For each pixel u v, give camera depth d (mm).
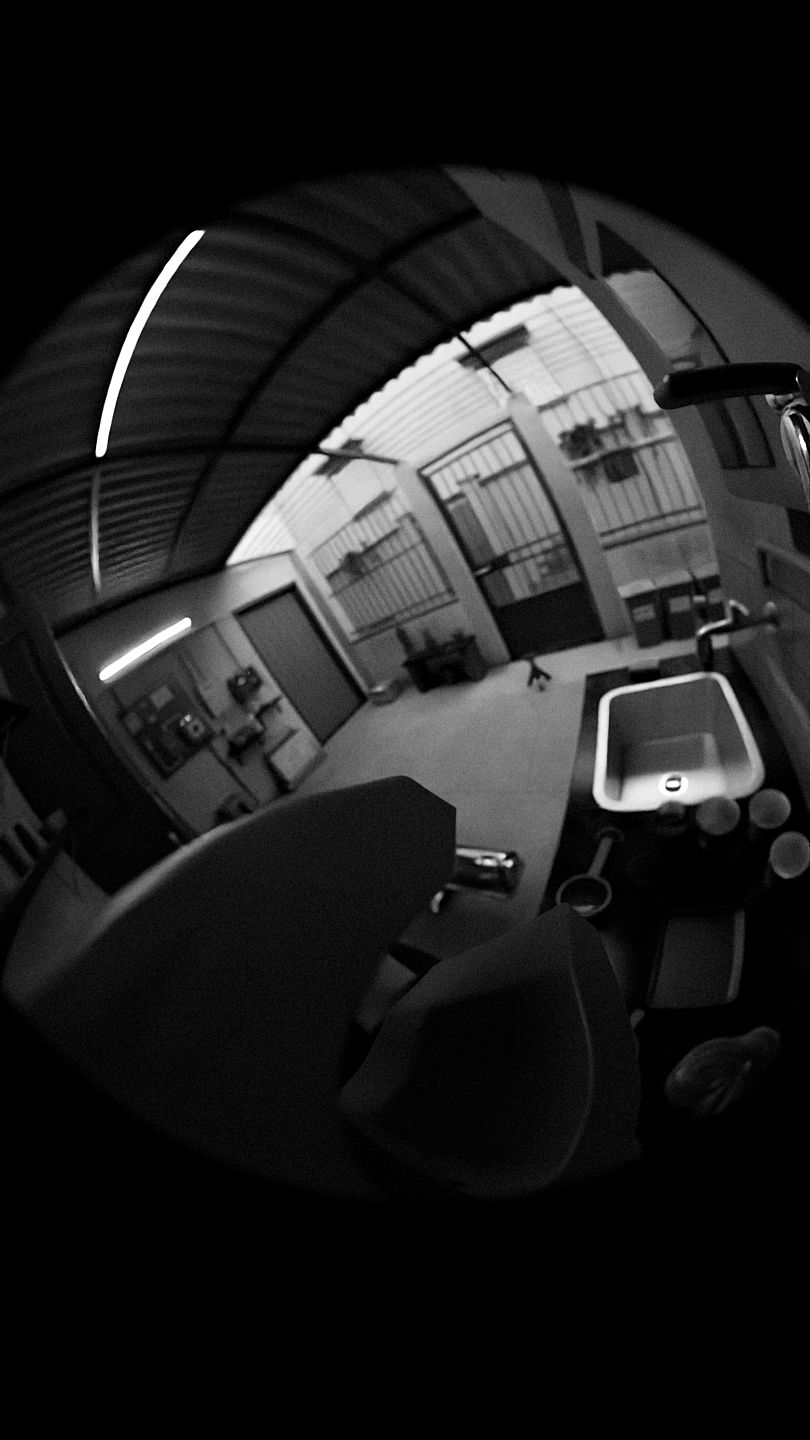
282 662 3875
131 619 2315
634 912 332
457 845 1211
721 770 581
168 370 556
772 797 271
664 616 2358
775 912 172
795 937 116
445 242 351
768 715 425
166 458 1025
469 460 4476
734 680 563
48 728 507
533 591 4533
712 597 1795
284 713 3656
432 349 1167
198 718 2706
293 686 3949
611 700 805
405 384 3950
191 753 2652
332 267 406
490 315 905
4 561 552
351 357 1085
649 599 2096
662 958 243
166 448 990
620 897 367
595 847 473
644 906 331
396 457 4927
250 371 875
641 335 266
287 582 3961
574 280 257
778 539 256
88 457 653
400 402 4210
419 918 1316
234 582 3340
